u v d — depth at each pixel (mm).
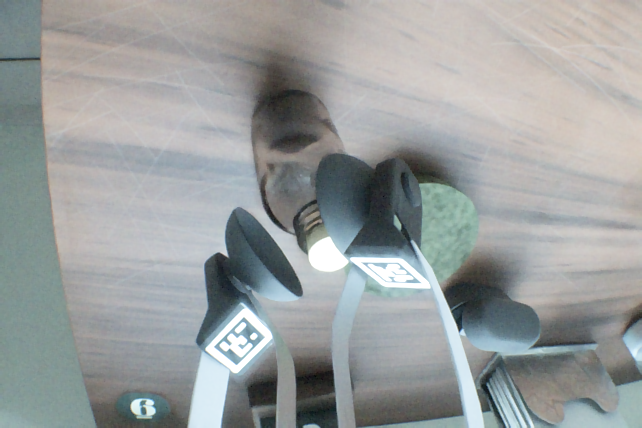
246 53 225
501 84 259
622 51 257
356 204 160
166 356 342
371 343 375
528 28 240
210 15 209
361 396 420
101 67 212
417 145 275
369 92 250
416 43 237
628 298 425
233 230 173
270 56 228
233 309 155
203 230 282
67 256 274
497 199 311
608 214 343
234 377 371
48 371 474
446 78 252
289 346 359
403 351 390
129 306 307
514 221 326
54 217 256
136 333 323
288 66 233
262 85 236
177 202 267
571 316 416
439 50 241
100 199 256
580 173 311
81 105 221
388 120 262
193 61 222
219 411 152
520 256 349
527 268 360
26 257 595
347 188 161
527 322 330
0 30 797
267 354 360
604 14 240
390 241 136
